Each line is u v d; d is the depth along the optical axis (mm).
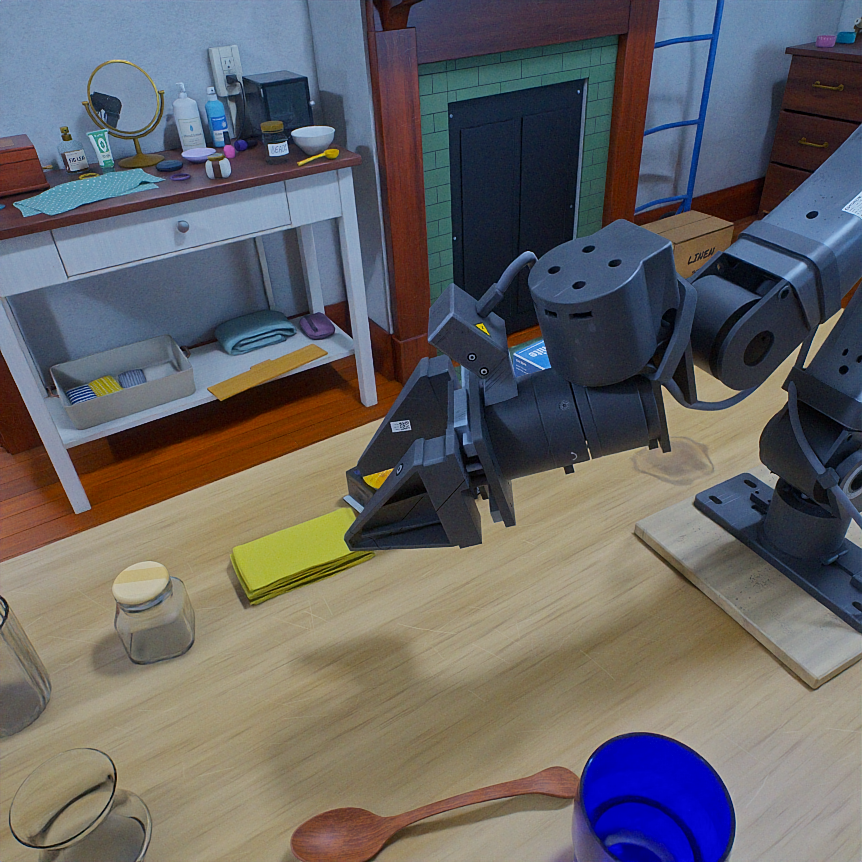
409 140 1939
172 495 1936
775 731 524
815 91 2813
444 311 395
